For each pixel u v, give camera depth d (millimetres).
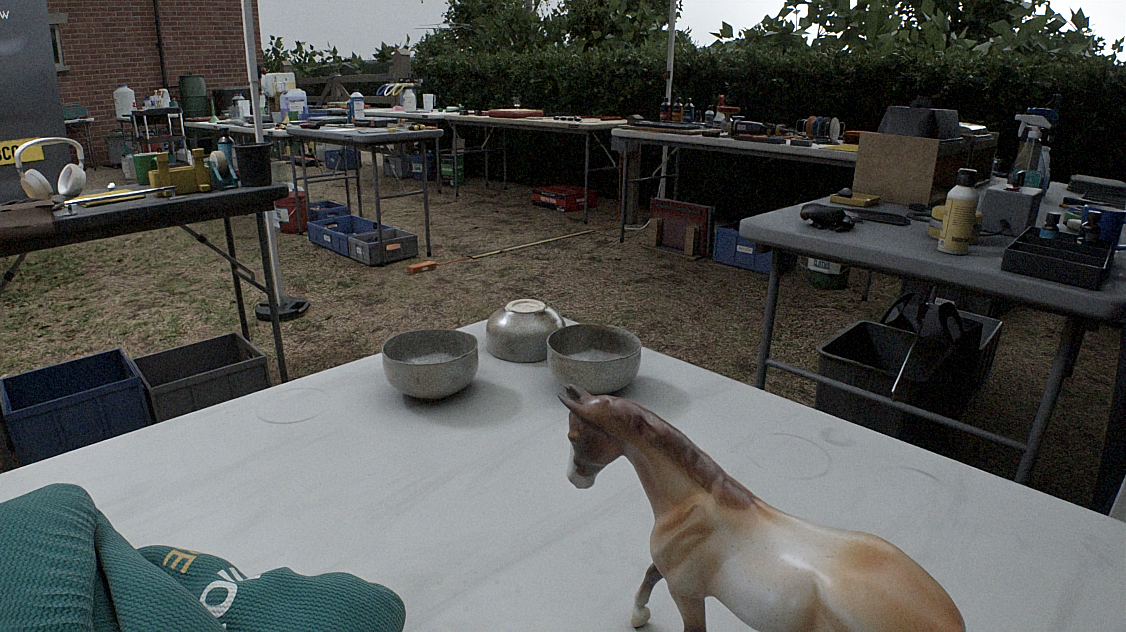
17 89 2657
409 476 478
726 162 4755
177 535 403
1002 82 3299
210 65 9552
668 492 266
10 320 2795
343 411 570
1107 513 1175
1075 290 942
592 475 296
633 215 4728
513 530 422
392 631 260
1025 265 1009
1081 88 3036
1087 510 426
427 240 3825
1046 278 990
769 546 238
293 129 3878
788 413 573
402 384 564
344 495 453
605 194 5756
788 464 496
